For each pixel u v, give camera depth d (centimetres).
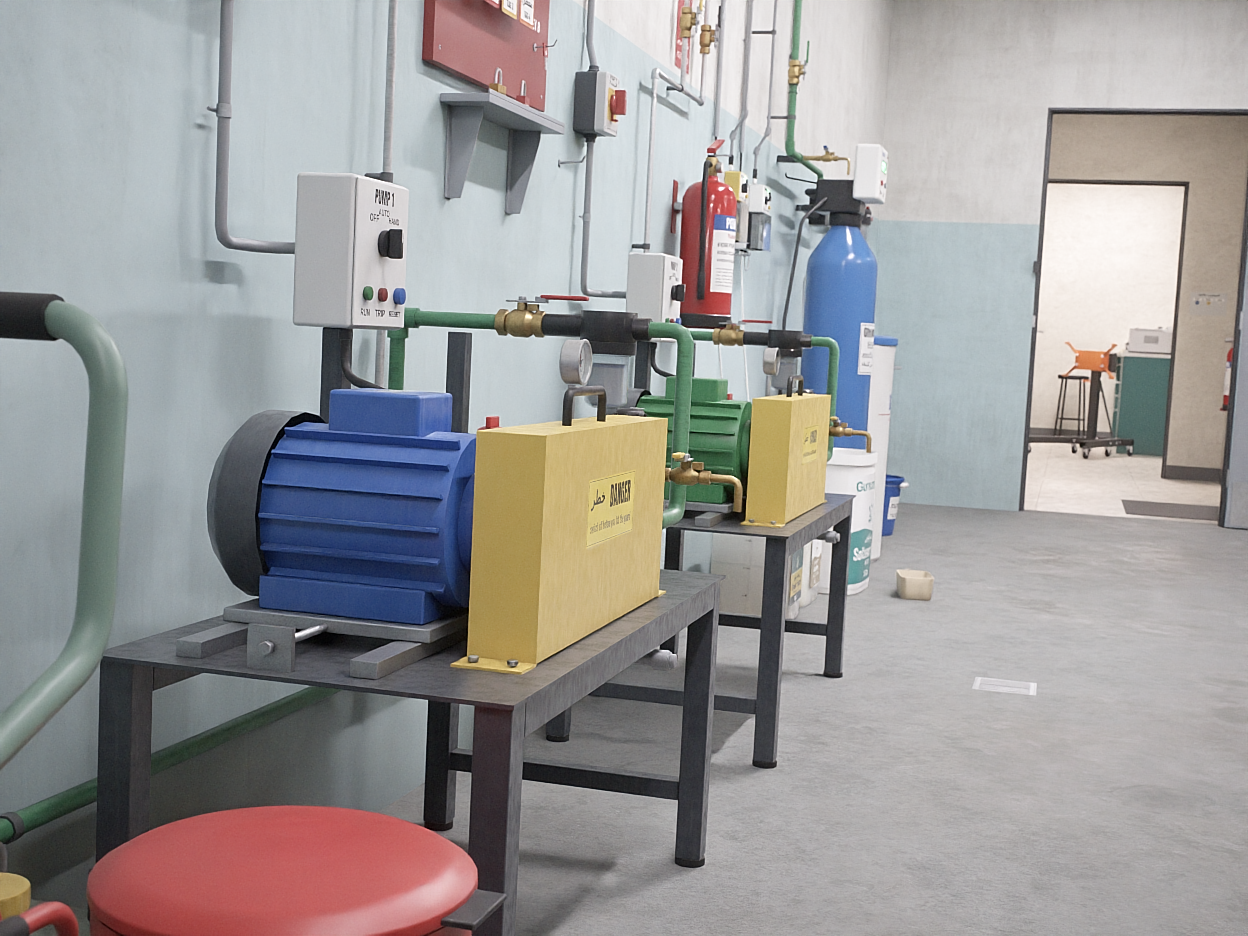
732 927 216.6
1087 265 1591.1
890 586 538.0
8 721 95.9
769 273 552.1
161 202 186.0
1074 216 1591.3
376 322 199.2
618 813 265.8
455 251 274.3
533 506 166.4
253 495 171.5
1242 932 224.7
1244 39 777.6
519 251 305.4
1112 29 794.5
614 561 194.2
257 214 207.8
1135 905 233.6
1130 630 474.0
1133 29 791.7
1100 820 276.0
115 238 177.7
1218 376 1100.6
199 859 118.3
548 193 319.4
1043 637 454.5
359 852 121.1
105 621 103.8
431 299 265.6
